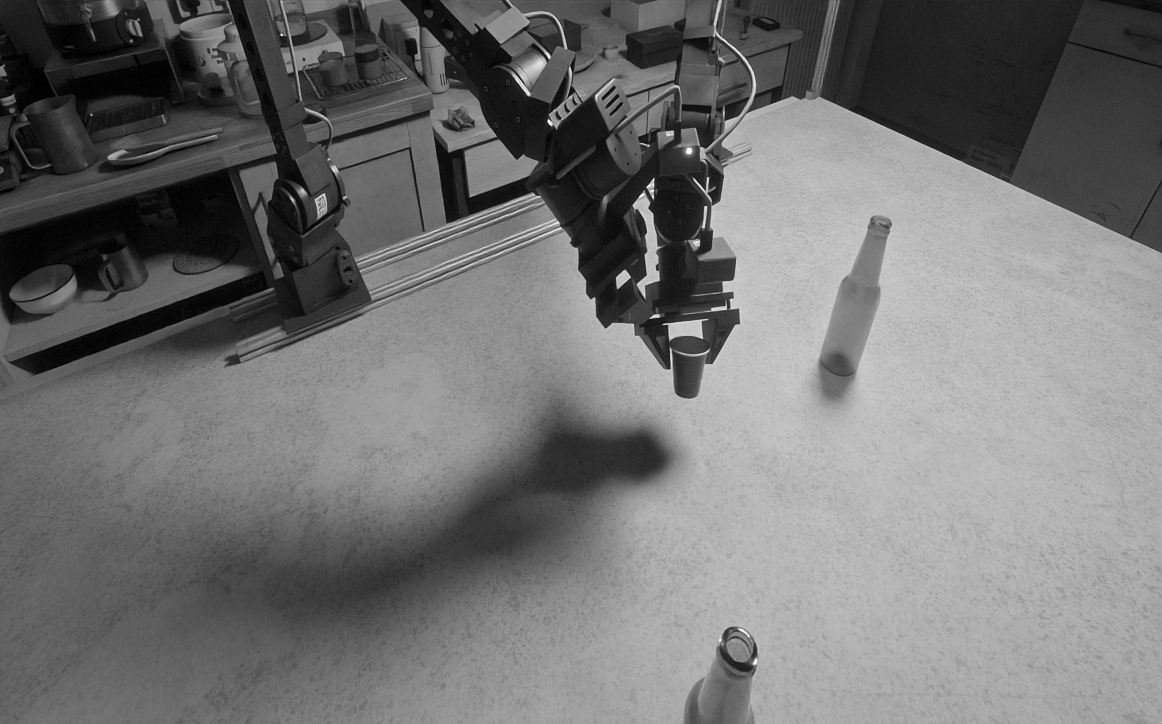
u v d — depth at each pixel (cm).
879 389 80.9
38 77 152.1
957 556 63.7
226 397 83.7
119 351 91.8
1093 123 215.9
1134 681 54.7
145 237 161.5
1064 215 109.7
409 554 65.9
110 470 75.3
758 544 65.4
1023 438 74.4
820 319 91.4
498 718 54.2
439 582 63.5
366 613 61.4
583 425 78.1
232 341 92.1
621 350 88.0
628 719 53.8
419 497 71.1
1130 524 65.7
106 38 136.6
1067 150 225.1
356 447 76.7
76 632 60.9
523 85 54.3
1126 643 57.0
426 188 162.5
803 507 68.5
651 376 84.0
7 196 117.1
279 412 81.4
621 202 59.8
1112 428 75.1
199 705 55.7
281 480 73.4
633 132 56.5
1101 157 216.7
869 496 69.3
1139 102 203.3
